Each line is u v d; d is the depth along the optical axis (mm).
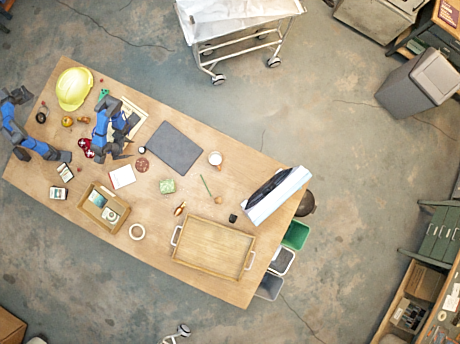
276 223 1878
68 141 1808
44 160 1789
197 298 2595
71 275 2518
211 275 1832
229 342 2592
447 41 2170
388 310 2552
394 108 2695
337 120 2773
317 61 2791
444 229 2240
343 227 2724
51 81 1818
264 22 1812
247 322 2615
